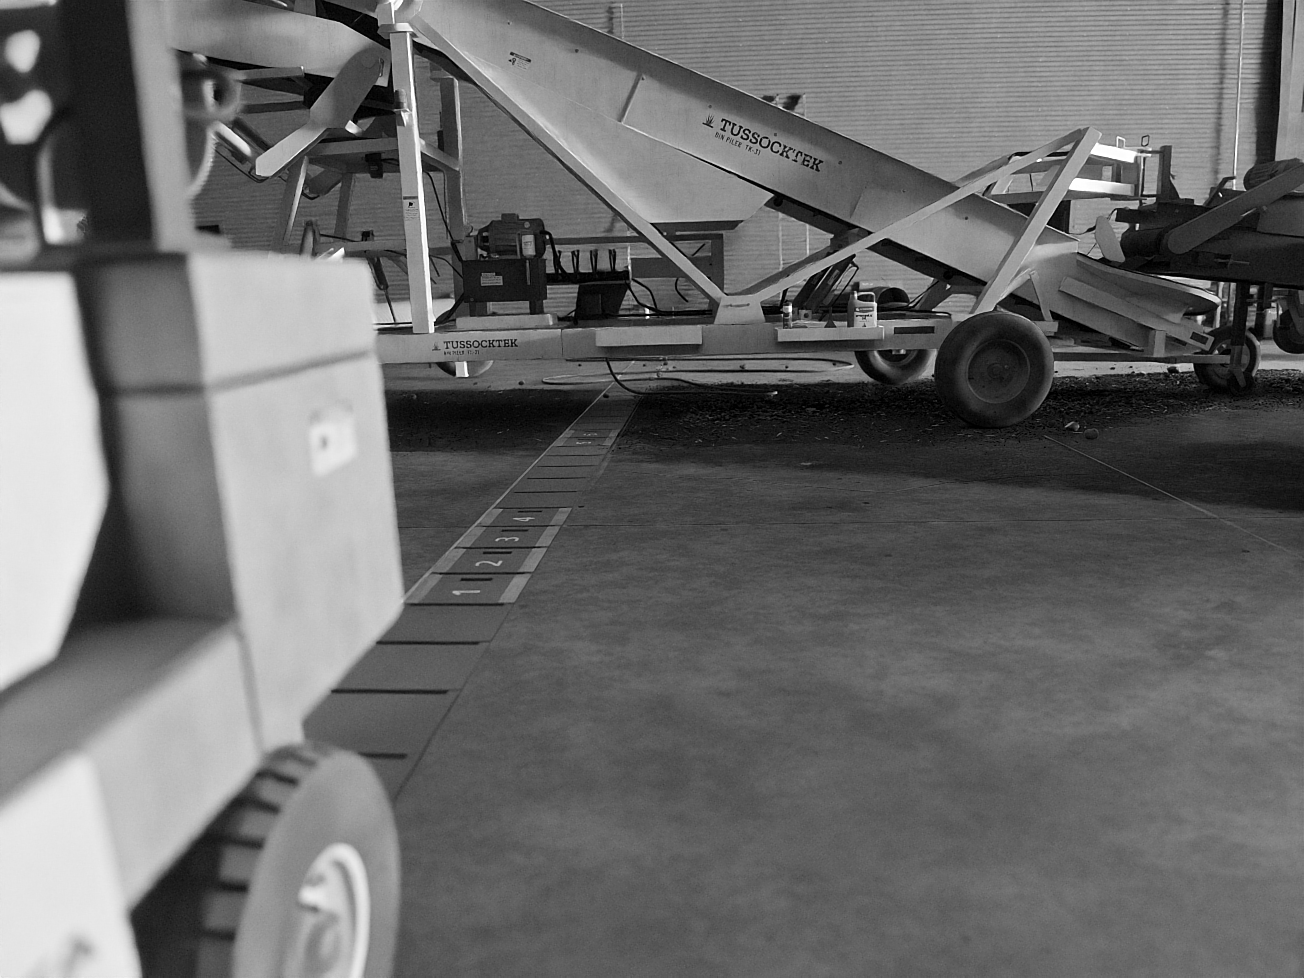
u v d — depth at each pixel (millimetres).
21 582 669
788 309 5821
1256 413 5965
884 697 2069
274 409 875
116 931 608
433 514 3881
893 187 6020
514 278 6353
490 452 5303
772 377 8921
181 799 707
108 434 777
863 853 1505
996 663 2229
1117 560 2991
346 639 1041
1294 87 12239
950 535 3343
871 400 6890
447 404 7516
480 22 5807
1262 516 3464
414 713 2059
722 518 3680
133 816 646
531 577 3003
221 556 797
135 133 715
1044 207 5838
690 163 5908
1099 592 2697
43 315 694
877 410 6434
